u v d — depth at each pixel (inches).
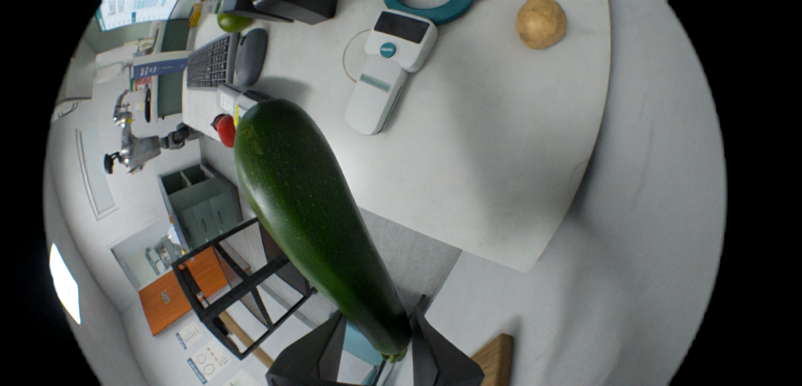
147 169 54.90
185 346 48.18
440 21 5.25
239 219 82.67
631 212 2.72
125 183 42.69
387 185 9.09
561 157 5.51
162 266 123.11
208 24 11.88
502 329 7.92
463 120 6.78
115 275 33.86
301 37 8.22
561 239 6.47
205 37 12.68
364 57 7.42
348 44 7.46
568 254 5.55
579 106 4.56
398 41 5.81
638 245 2.15
